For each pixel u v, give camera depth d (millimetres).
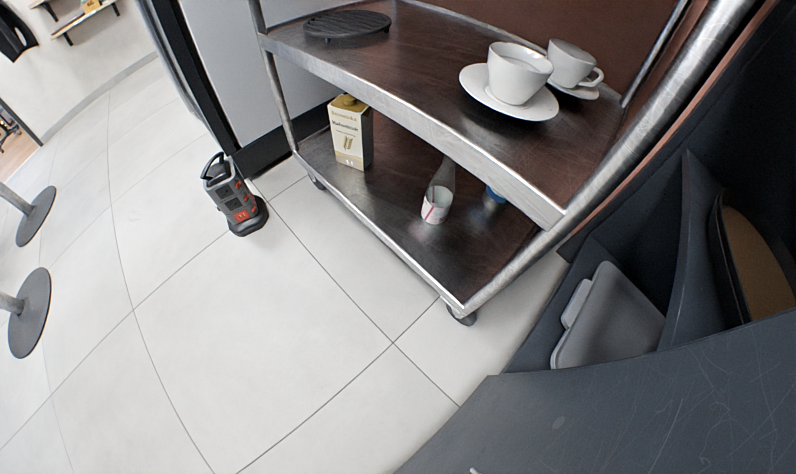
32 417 348
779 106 124
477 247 610
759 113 155
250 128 732
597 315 489
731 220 203
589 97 333
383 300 692
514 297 699
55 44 843
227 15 450
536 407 232
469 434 306
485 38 453
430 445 374
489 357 619
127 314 618
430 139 298
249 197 707
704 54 64
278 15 539
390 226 632
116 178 909
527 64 301
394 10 528
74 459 336
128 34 1313
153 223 789
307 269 728
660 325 462
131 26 1287
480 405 365
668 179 365
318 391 572
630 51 323
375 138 785
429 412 553
